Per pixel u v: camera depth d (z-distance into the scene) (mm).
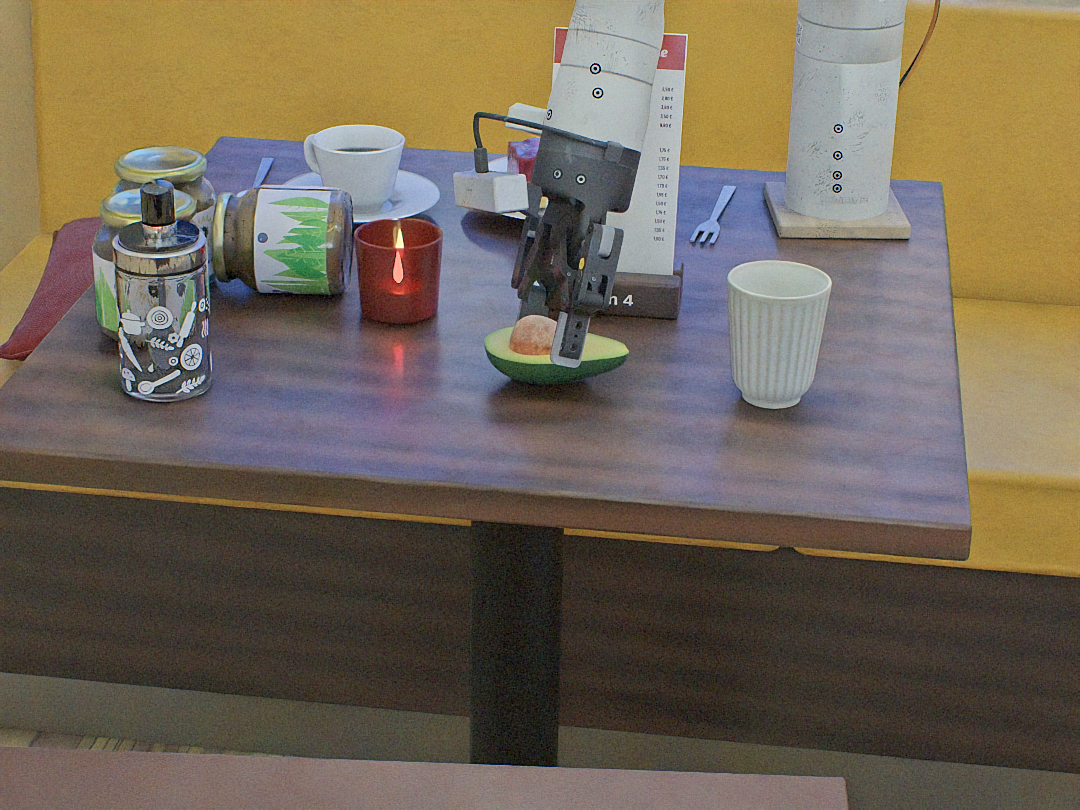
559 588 1895
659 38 1599
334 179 1915
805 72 1891
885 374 1658
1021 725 2296
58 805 951
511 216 1900
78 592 2392
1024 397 2311
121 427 1549
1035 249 2537
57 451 1514
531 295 1660
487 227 1929
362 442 1535
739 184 2047
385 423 1563
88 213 2683
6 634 2429
